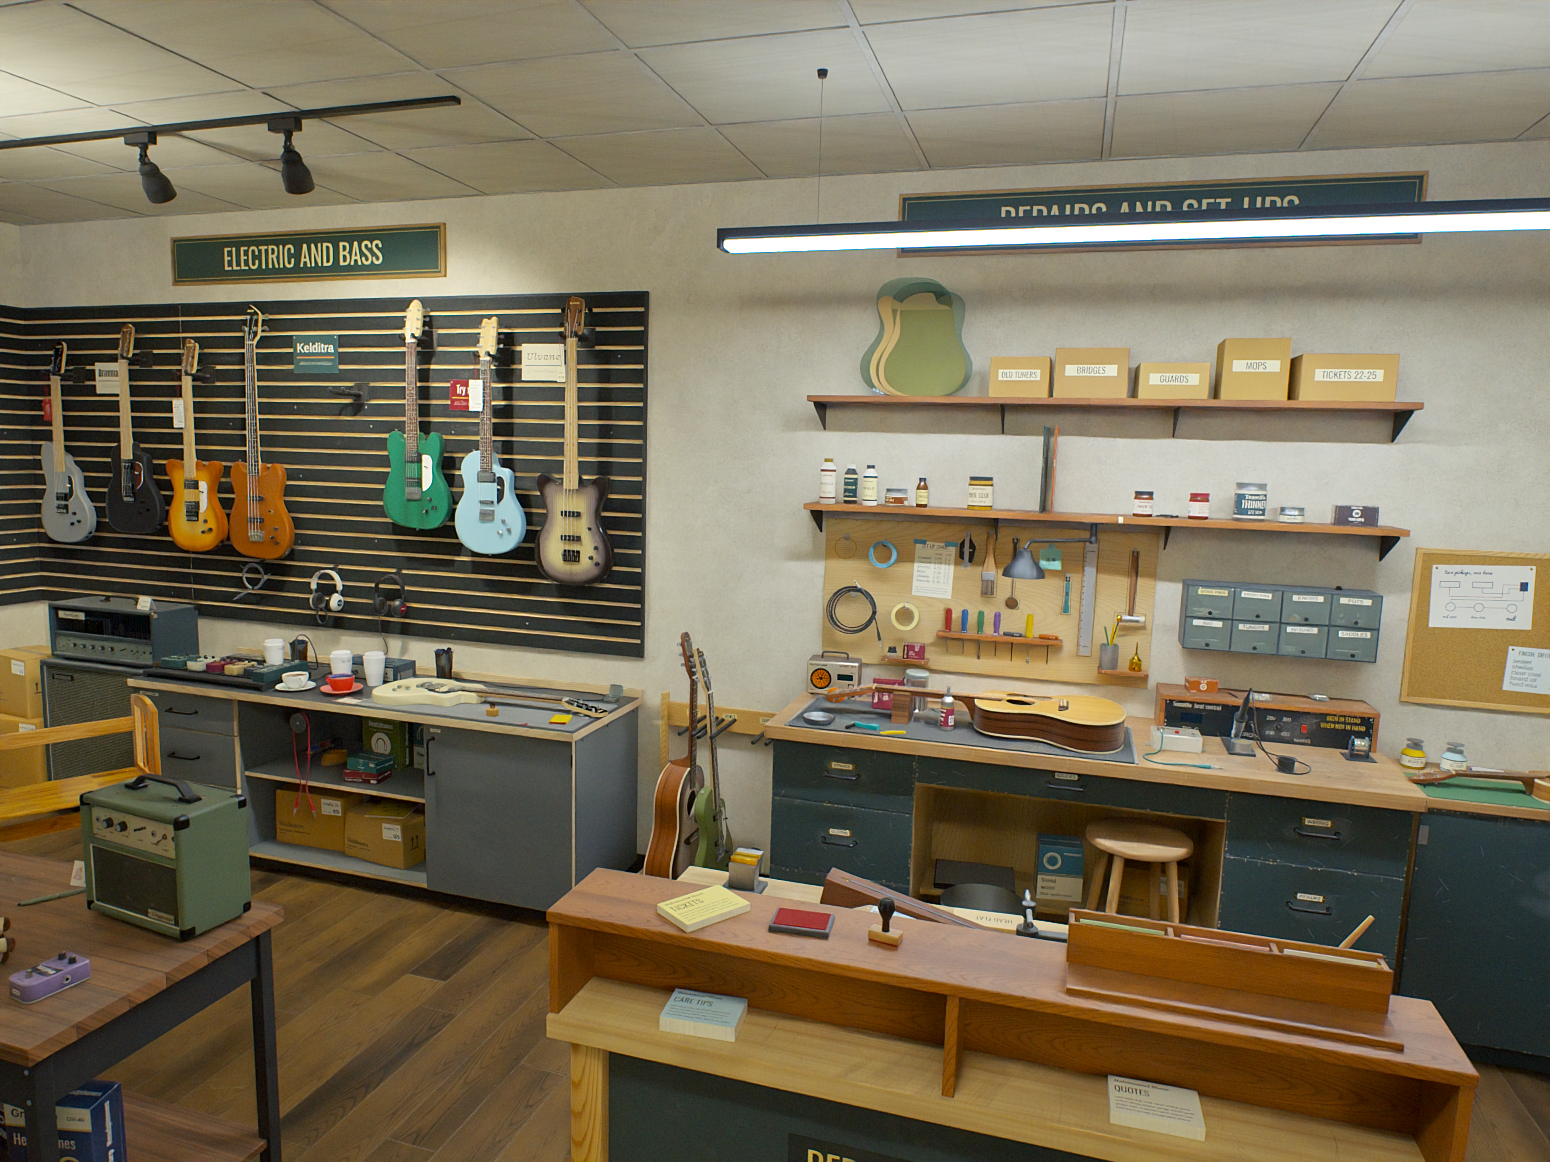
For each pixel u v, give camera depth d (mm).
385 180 3955
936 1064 1565
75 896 2299
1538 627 3195
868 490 3642
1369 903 2901
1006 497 3661
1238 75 2645
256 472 4474
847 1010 1659
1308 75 2627
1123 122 3045
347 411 4455
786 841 3431
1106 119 3011
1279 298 3320
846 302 3753
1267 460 3388
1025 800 3719
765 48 2567
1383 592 3328
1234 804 2982
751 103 2976
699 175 3771
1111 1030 1531
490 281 4188
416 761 4277
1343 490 3329
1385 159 3183
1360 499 3317
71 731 3226
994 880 3606
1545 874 2905
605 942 1784
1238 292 3355
